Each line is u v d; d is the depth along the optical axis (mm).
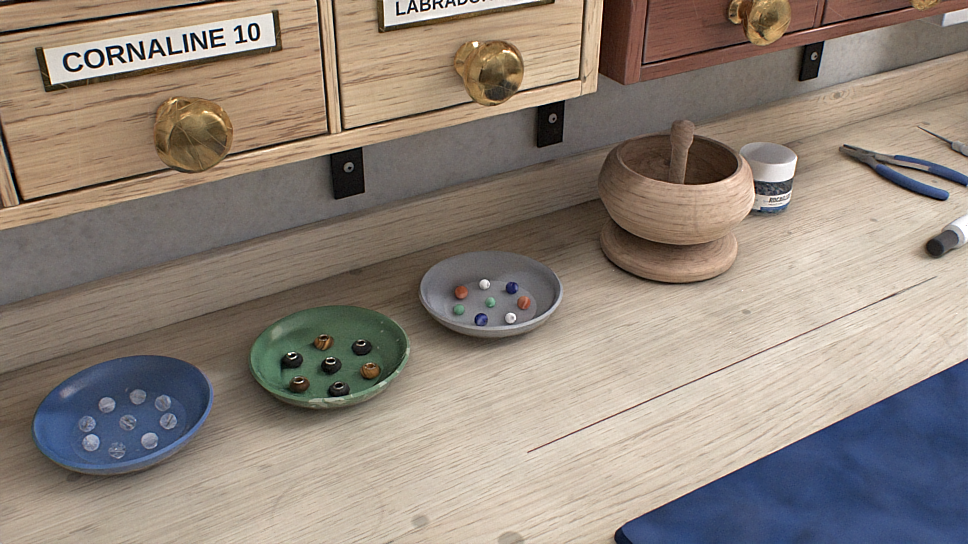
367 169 724
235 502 530
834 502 526
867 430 577
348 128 475
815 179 887
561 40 520
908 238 794
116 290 640
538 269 712
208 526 515
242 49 426
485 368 637
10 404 599
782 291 722
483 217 785
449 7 473
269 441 573
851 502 526
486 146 775
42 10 375
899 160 910
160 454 534
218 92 430
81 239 629
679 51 572
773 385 625
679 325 682
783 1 555
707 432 585
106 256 644
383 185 739
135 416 585
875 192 866
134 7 393
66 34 384
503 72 469
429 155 749
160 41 405
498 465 558
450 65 490
